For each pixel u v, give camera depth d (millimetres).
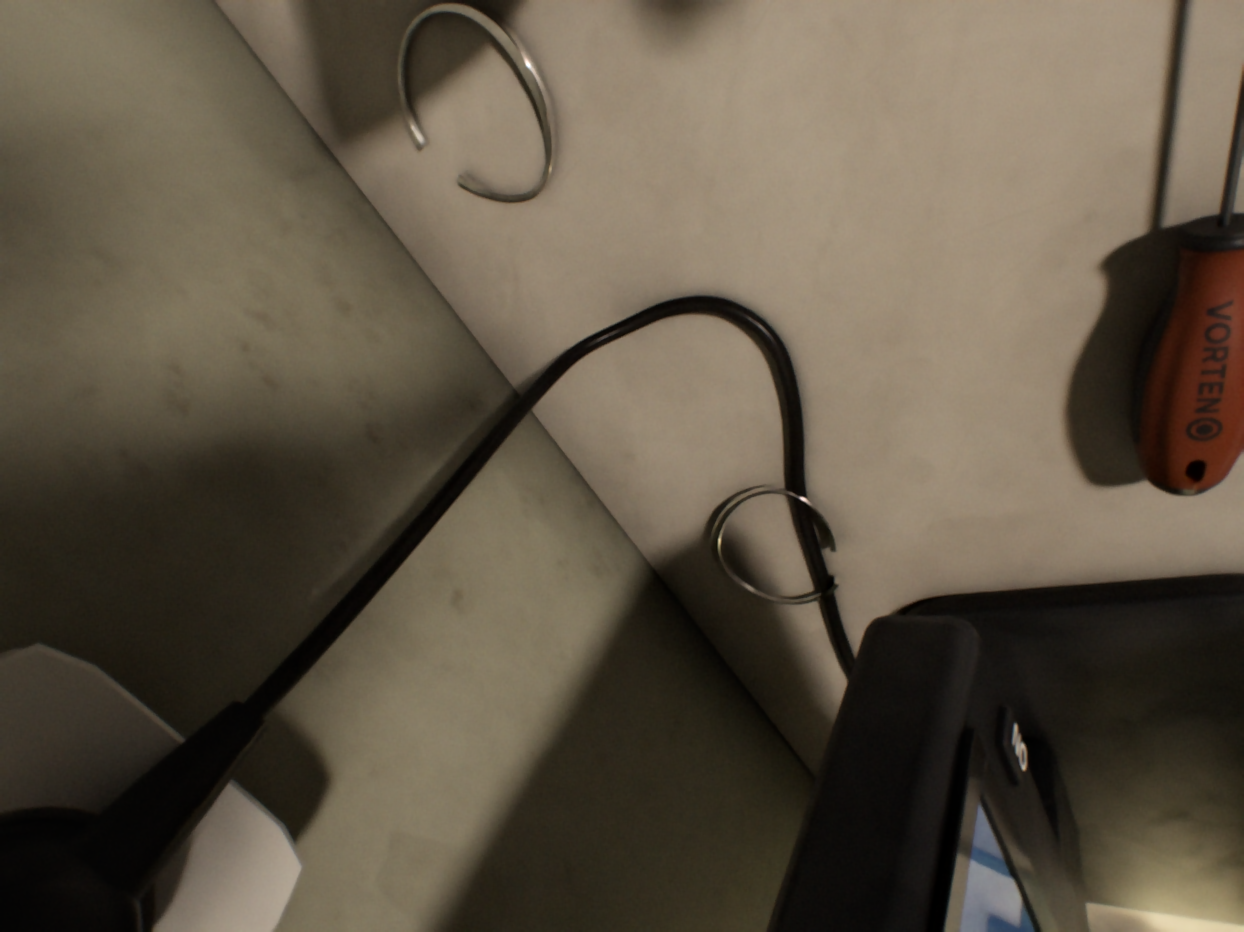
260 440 210
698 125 203
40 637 159
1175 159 165
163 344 198
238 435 206
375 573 166
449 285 277
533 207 241
